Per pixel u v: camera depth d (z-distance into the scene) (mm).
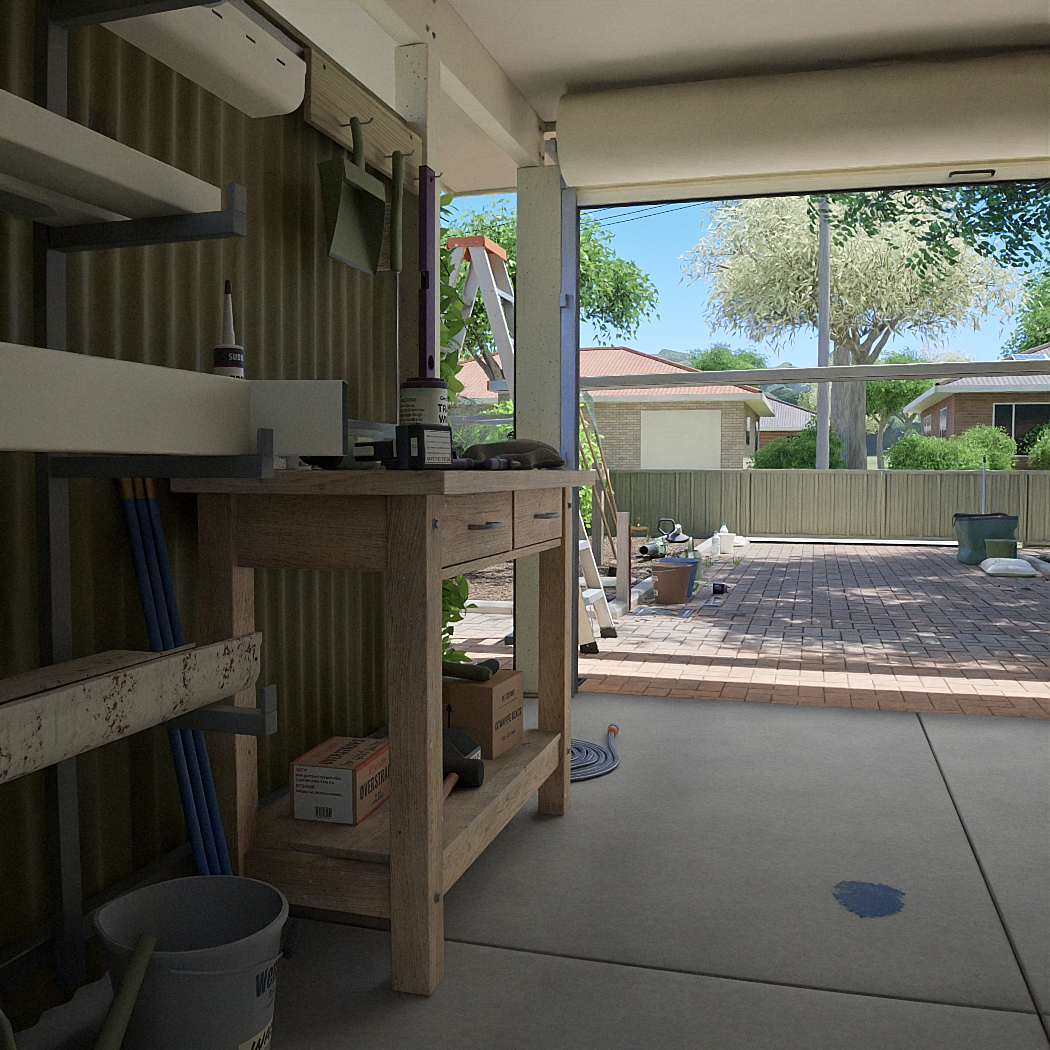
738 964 1757
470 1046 1501
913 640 5159
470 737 2256
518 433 3875
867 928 1891
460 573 1799
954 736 3275
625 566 6242
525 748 2377
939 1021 1554
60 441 977
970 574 8467
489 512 1941
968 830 2410
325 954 1792
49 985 1490
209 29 1516
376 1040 1515
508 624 5719
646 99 3357
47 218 1313
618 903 2017
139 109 1652
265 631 2080
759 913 1965
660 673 4339
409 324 2731
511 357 4914
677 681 4177
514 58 3268
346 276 2438
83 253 1532
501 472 1819
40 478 1382
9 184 1159
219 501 1713
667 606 6485
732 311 28662
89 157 1107
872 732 3338
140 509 1628
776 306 25860
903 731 3347
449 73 2899
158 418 1127
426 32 2699
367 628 2571
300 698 2224
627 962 1770
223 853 1652
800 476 12088
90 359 1016
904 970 1724
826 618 5945
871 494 11886
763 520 12264
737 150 3314
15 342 1411
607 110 3386
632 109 3359
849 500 11938
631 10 2910
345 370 2415
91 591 1578
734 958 1779
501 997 1647
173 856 1734
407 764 1636
